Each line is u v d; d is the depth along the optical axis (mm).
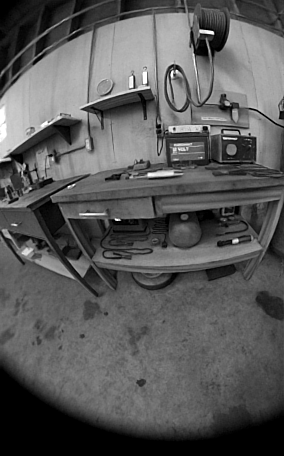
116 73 623
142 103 684
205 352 313
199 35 330
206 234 832
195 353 314
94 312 511
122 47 518
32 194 491
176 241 649
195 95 729
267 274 755
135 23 409
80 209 446
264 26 419
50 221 475
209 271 938
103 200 435
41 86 503
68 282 690
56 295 519
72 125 742
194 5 371
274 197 482
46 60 385
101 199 418
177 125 827
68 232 1151
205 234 833
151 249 716
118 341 354
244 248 650
